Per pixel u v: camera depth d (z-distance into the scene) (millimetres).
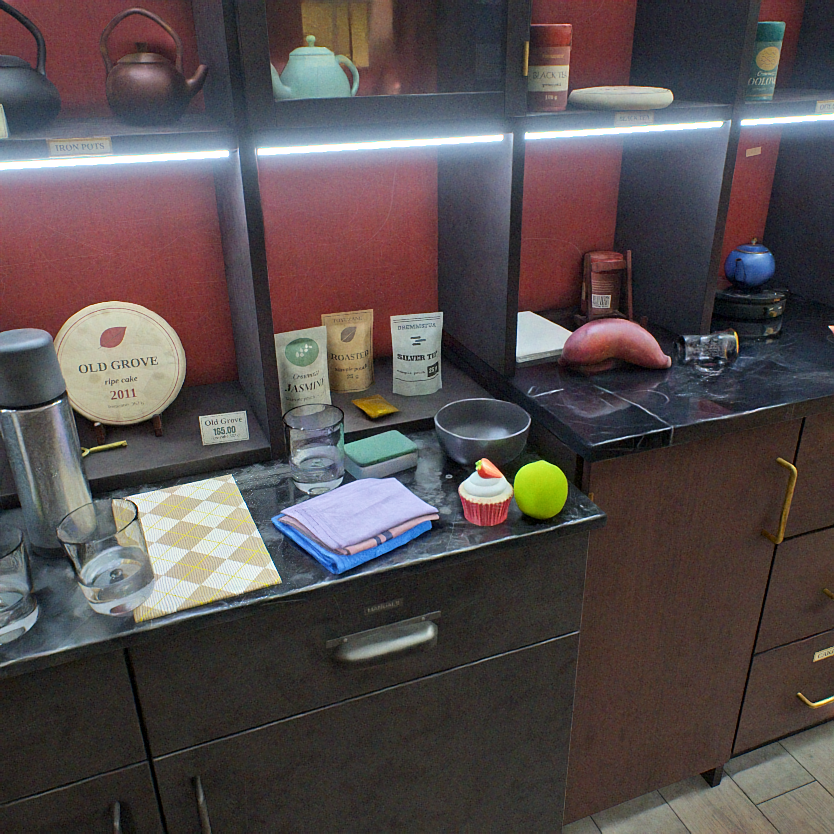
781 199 1604
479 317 1283
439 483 1076
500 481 973
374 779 1060
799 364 1265
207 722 916
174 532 971
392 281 1394
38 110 950
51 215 1154
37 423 857
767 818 1480
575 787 1337
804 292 1589
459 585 977
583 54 1357
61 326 1220
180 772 931
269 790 996
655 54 1332
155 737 897
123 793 912
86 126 1001
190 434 1170
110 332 1135
